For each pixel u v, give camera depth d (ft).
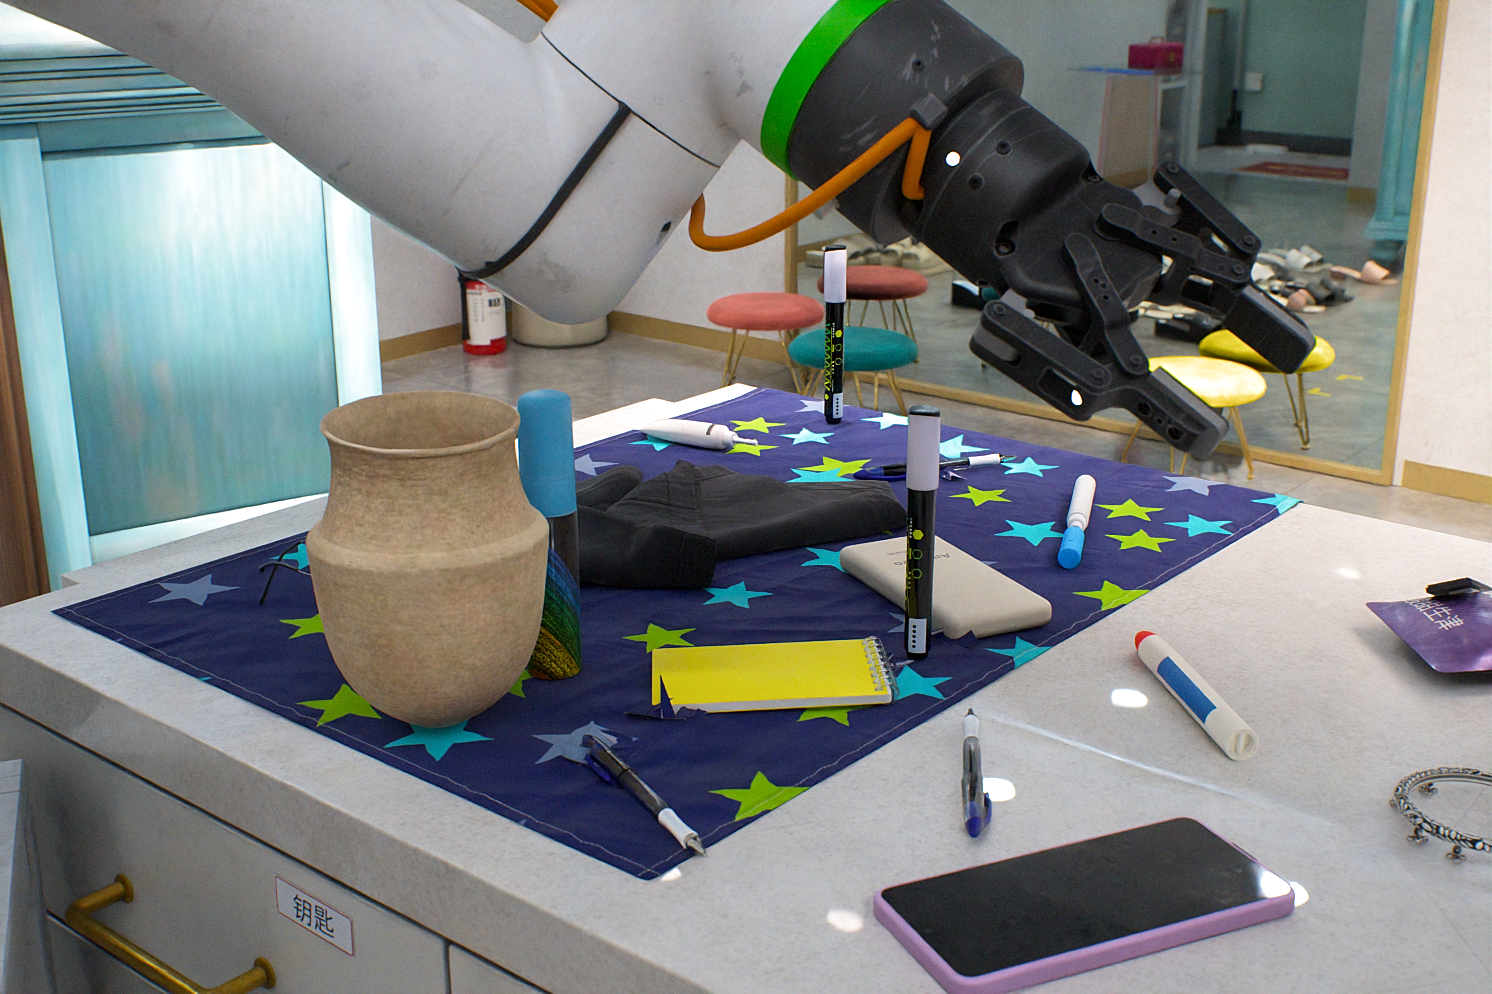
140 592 3.529
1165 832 2.550
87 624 3.373
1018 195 2.430
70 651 3.260
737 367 17.265
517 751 2.860
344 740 2.902
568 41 2.630
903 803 2.701
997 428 15.238
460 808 2.690
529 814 2.664
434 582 2.697
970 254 2.490
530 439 2.986
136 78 5.797
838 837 2.604
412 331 17.728
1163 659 3.087
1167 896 2.386
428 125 2.524
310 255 6.351
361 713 2.996
